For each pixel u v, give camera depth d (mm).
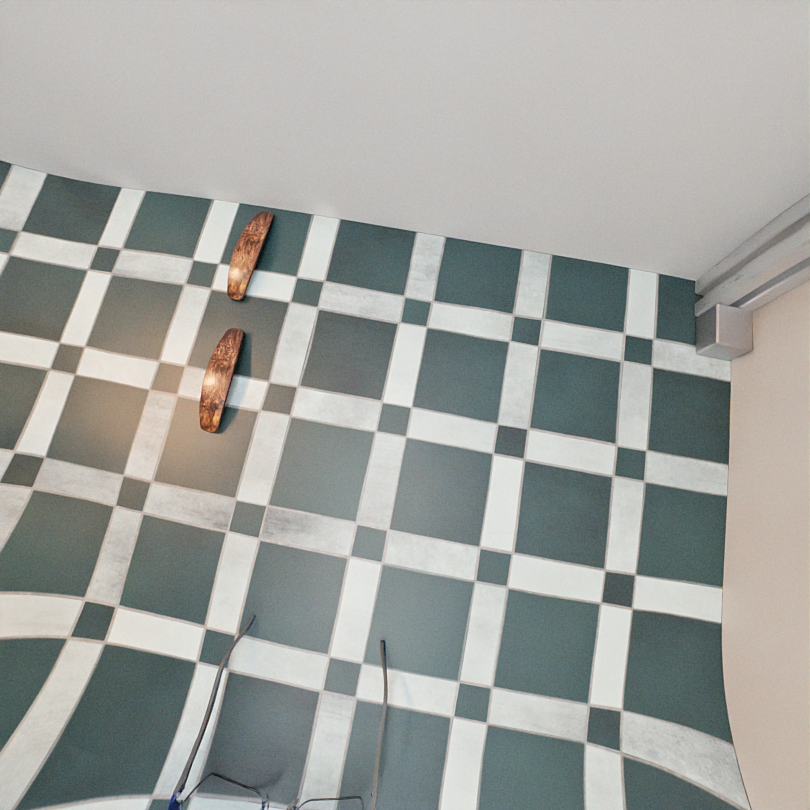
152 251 452
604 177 338
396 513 393
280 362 425
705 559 384
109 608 372
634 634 370
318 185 414
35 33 321
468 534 389
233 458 404
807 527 309
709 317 412
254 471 401
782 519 329
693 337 433
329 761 347
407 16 245
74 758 351
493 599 377
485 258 452
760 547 345
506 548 386
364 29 257
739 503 378
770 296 375
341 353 427
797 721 311
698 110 267
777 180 307
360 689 360
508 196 381
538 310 439
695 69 245
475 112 303
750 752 341
